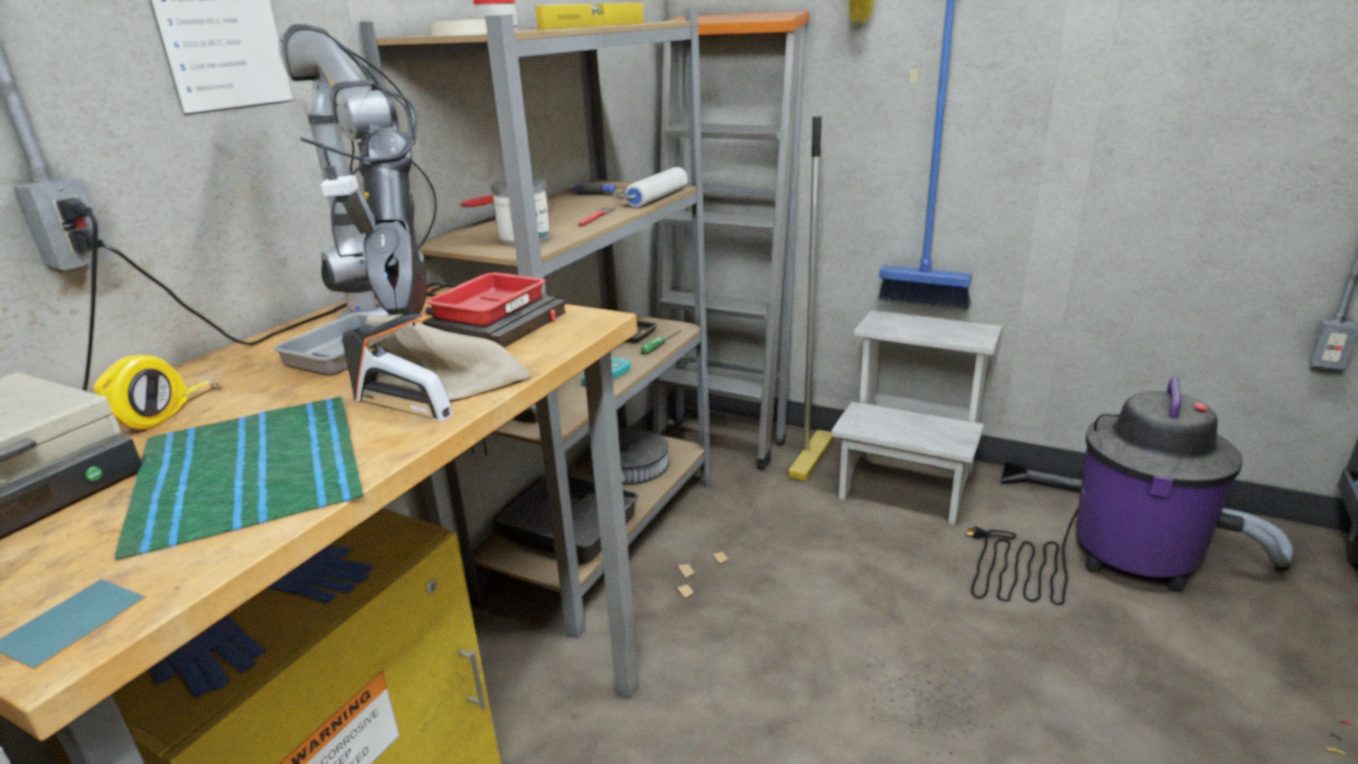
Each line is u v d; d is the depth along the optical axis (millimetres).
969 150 2275
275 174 1409
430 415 1088
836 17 2296
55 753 1154
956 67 2206
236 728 1009
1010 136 2213
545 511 2221
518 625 2015
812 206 2337
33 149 1067
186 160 1268
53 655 698
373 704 1221
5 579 802
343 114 1155
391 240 1111
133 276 1226
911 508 2409
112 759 753
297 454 1004
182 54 1232
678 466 2418
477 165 1863
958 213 2358
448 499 1855
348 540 1318
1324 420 2140
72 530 877
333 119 1323
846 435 2340
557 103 2095
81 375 1183
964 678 1797
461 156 1812
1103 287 2258
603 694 1798
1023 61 2127
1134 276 2211
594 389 1461
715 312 2555
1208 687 1745
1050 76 2112
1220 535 2228
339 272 1385
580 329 1377
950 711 1715
